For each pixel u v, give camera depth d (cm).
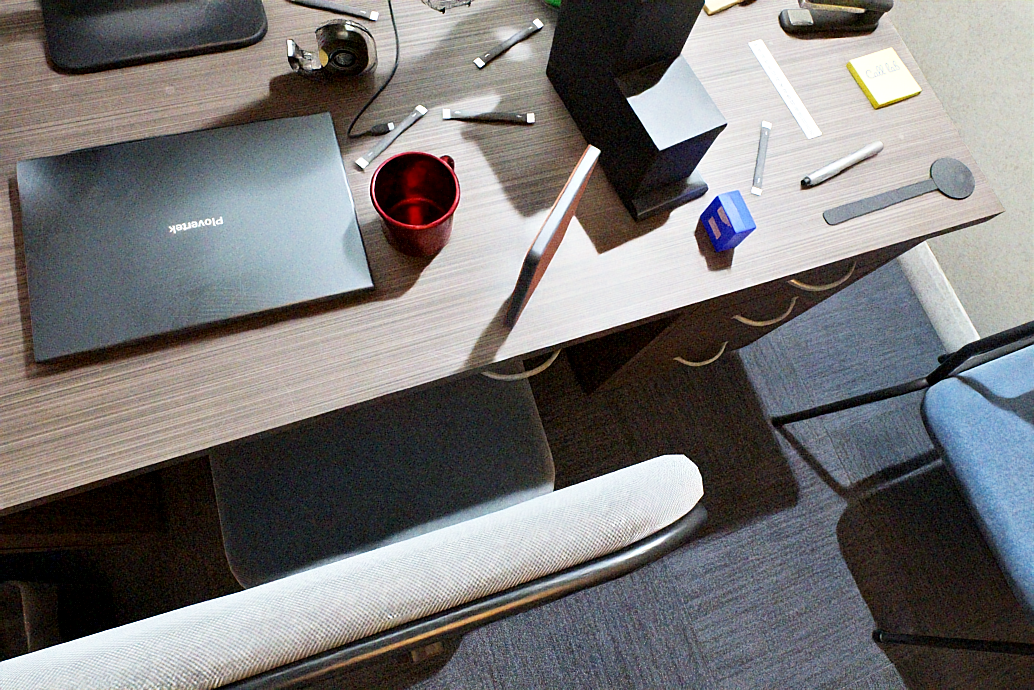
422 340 63.1
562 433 136.5
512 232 68.2
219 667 27.4
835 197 75.5
